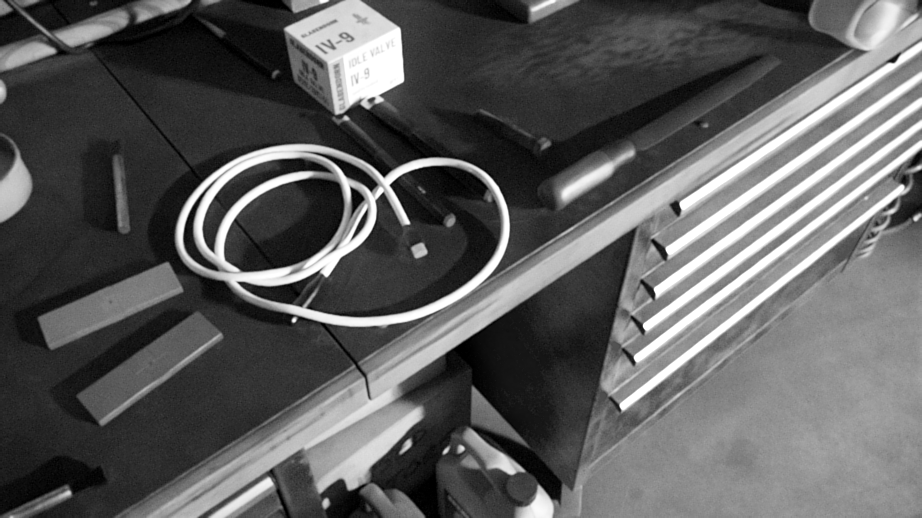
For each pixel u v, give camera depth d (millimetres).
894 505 1452
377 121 751
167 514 523
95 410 551
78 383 571
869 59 837
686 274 941
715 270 1023
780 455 1515
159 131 749
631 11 866
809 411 1574
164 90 780
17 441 542
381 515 1171
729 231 972
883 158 1256
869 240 1640
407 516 1171
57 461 533
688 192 818
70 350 589
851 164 1147
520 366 1225
